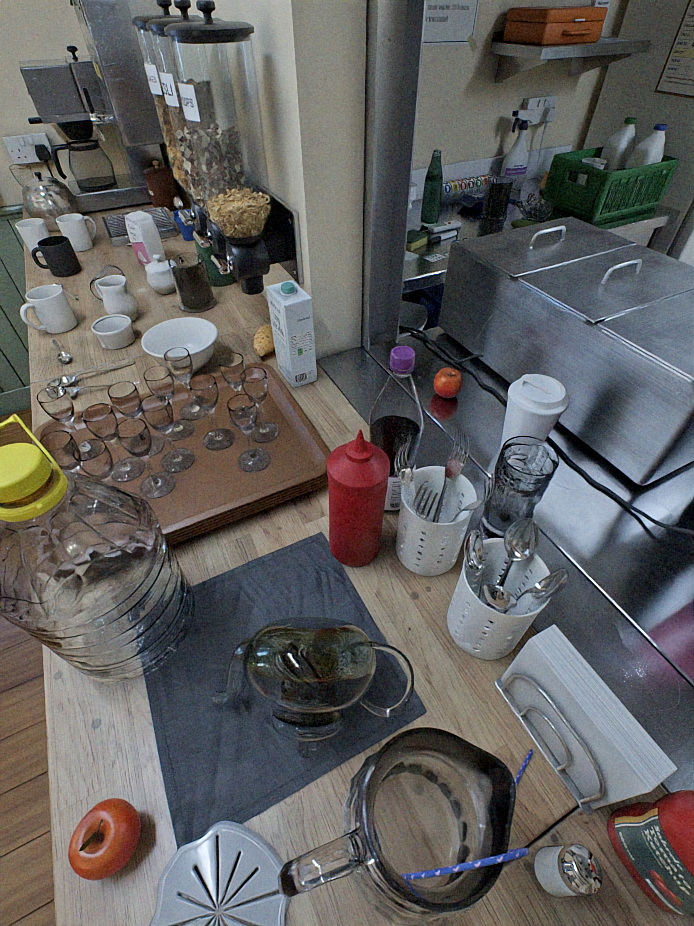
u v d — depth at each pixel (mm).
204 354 961
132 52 1207
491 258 908
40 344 1100
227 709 540
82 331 1140
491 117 1749
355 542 625
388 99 779
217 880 438
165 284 1240
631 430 736
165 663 578
